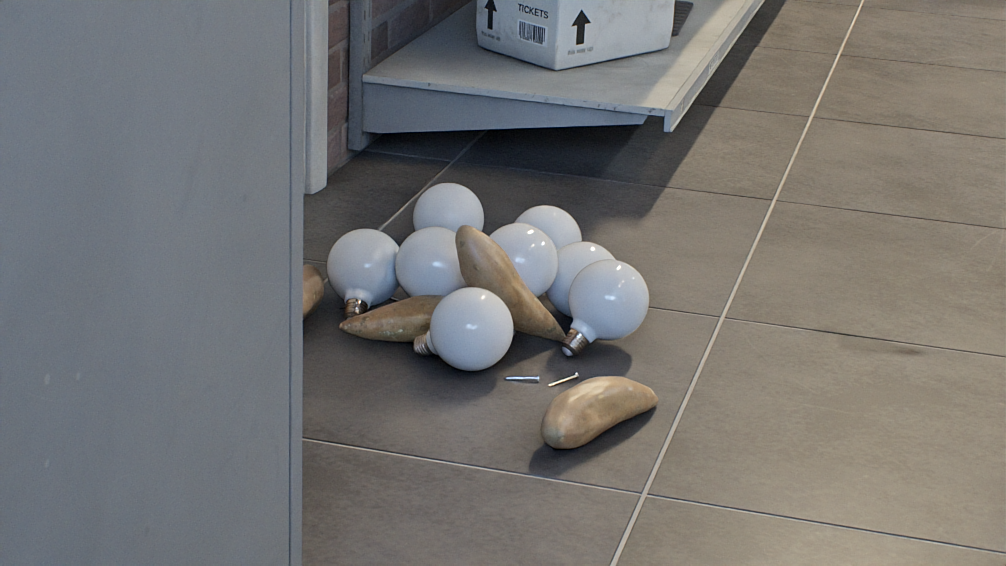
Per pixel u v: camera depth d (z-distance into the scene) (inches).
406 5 116.95
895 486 71.76
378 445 73.12
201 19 42.74
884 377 81.97
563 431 71.76
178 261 43.35
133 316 41.33
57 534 39.10
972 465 73.86
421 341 81.13
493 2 112.14
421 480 70.41
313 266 86.74
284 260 50.34
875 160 114.47
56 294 37.57
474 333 78.32
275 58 47.64
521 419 76.04
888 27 151.58
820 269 95.05
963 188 109.69
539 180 107.38
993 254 98.52
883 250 98.33
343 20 105.38
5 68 34.34
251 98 46.41
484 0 112.77
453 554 65.09
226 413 47.68
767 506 69.67
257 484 50.68
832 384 80.96
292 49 48.78
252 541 50.91
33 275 36.50
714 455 73.65
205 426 46.40
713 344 84.74
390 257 85.00
